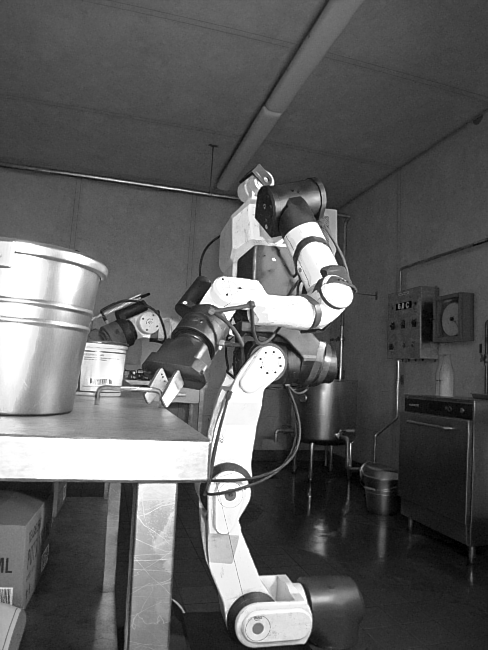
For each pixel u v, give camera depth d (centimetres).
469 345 336.4
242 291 92.0
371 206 485.5
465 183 352.2
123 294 493.5
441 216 377.1
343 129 376.9
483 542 239.8
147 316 140.3
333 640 124.5
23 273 52.3
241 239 124.1
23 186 474.8
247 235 123.3
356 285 503.6
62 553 178.4
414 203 413.8
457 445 249.6
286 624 119.6
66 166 475.3
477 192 339.3
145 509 44.4
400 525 304.6
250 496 123.6
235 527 119.9
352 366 498.0
